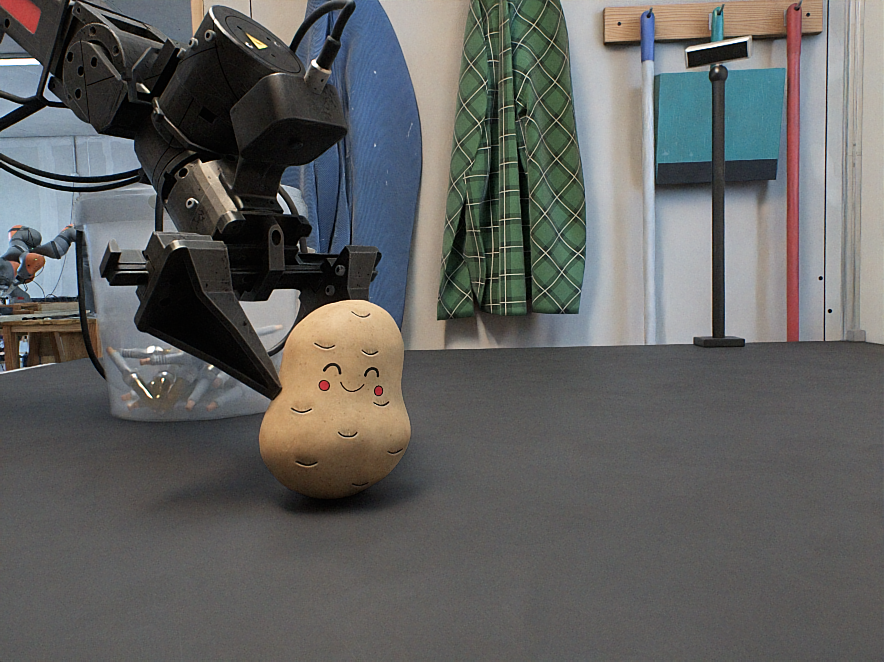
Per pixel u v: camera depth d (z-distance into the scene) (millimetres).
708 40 1577
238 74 414
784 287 1606
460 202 1505
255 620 244
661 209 1602
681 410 602
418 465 444
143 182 479
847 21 1138
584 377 820
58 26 480
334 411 353
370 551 304
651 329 1554
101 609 257
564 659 214
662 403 638
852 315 1158
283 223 428
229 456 483
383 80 1520
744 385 728
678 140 1535
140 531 338
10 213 8040
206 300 368
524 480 404
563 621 237
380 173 1512
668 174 1552
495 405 651
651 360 968
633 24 1558
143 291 377
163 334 388
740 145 1535
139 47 464
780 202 1594
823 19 1568
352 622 241
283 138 388
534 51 1524
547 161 1527
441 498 375
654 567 279
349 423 354
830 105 1579
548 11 1514
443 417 600
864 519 328
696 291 1611
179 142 435
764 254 1602
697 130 1529
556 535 316
